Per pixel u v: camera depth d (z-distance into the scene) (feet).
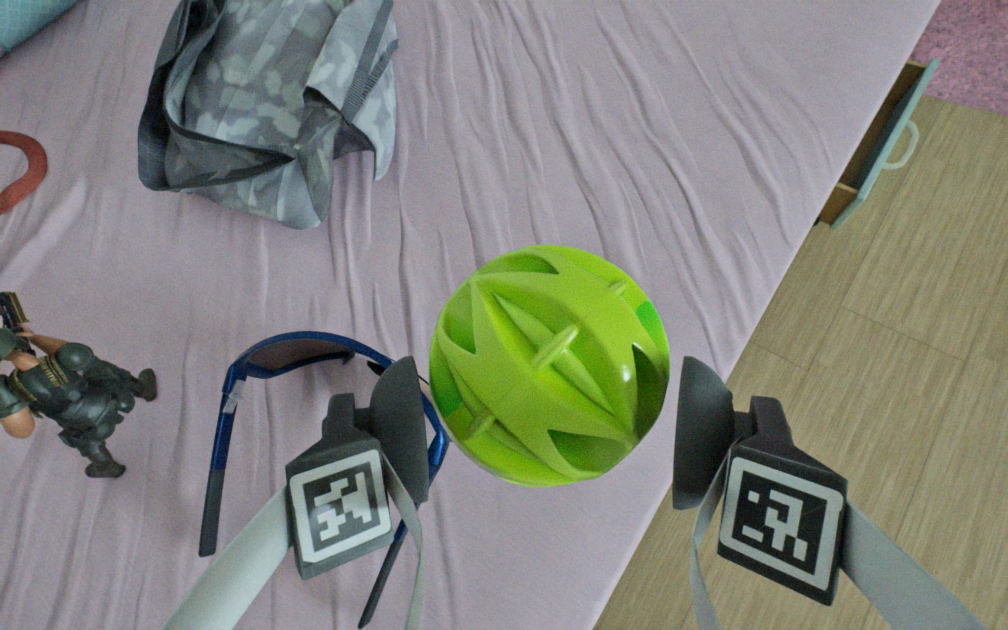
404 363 0.421
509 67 1.464
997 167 3.098
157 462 1.075
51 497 1.075
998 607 2.189
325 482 0.313
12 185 1.490
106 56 1.778
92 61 1.778
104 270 1.343
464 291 0.472
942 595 0.214
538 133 1.325
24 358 0.837
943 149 3.205
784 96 1.274
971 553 2.282
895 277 2.884
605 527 0.913
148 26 1.838
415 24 1.622
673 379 1.004
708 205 1.162
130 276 1.322
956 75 3.426
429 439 1.012
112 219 1.418
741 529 0.309
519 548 0.904
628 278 0.469
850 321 2.809
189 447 1.076
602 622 2.354
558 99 1.378
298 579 0.934
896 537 2.343
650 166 1.232
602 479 0.937
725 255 1.101
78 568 1.002
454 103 1.428
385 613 0.886
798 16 1.393
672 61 1.386
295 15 1.440
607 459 0.435
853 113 1.244
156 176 1.314
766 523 0.299
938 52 3.512
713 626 0.211
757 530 0.303
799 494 0.288
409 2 1.678
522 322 0.408
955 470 2.429
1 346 0.796
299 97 1.404
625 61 1.411
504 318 0.419
